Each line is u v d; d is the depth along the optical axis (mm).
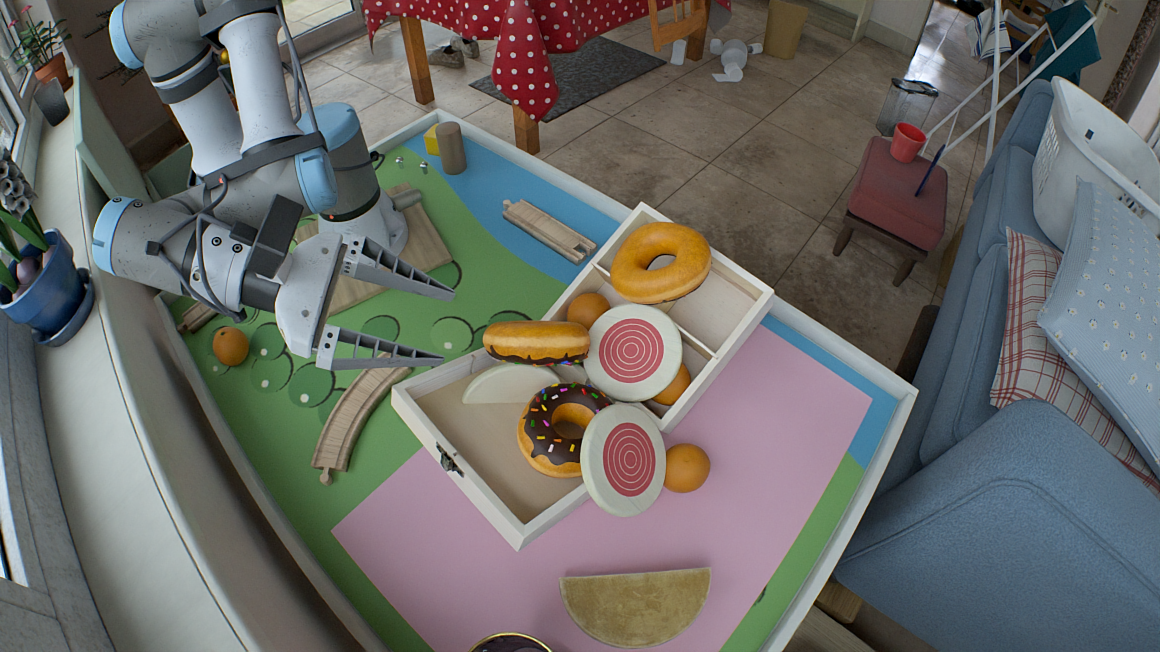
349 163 545
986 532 388
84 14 1237
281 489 481
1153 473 370
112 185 623
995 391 512
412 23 1715
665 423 488
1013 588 391
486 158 817
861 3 2600
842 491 488
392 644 396
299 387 557
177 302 634
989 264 759
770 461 511
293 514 465
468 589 432
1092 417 432
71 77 915
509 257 682
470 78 2146
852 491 487
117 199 284
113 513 287
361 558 443
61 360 371
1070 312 412
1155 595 238
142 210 292
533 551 456
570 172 1713
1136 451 392
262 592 352
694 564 448
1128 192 544
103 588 248
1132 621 258
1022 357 505
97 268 455
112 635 228
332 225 600
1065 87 798
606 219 728
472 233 710
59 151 659
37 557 203
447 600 424
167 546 280
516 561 450
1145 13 1180
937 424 611
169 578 266
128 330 490
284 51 2306
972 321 700
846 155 1843
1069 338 410
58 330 373
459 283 655
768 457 513
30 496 237
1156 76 1257
